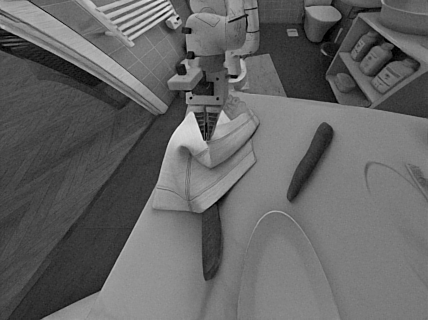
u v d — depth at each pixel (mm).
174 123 1198
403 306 218
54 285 798
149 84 1107
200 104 271
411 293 223
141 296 229
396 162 301
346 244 238
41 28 655
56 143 1217
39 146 1222
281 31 2229
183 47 1490
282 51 1830
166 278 233
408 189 278
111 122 1274
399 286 225
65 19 708
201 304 219
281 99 404
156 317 220
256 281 220
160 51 1190
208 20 234
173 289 228
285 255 230
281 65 1629
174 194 276
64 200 975
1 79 1828
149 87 1109
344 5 1653
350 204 262
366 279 225
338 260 231
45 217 944
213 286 224
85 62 791
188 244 245
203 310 217
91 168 1058
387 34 743
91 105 1429
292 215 253
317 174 285
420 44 667
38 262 849
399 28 740
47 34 671
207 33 232
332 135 331
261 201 264
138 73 1016
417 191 277
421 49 646
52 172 1085
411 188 279
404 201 268
